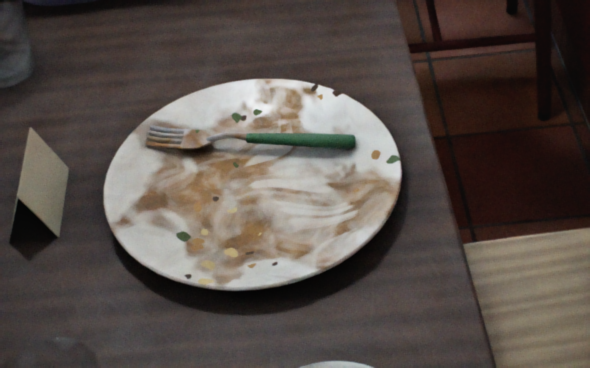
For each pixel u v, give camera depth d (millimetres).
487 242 1268
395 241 894
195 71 1088
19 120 1055
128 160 968
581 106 2123
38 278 898
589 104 2060
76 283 890
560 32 2228
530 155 2034
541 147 2047
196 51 1113
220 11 1163
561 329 1165
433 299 845
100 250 916
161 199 942
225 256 883
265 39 1118
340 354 814
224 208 928
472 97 2173
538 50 1986
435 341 815
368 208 900
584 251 1244
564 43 2204
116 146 1014
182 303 864
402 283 860
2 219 954
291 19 1140
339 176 945
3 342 851
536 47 1986
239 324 843
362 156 952
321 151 971
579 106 2127
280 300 858
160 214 926
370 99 1032
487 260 1246
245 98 1022
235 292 868
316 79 1062
